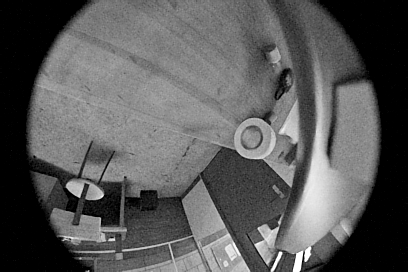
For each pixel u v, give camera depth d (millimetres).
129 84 68
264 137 113
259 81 116
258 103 138
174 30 58
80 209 370
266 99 141
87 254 496
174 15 51
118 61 55
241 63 94
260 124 121
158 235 1249
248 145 142
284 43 94
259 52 93
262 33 79
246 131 139
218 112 120
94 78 53
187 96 95
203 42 71
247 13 63
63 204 614
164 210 1698
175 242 1277
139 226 1210
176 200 2038
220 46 77
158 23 51
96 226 386
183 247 1256
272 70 114
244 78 106
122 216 808
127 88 69
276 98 136
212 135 137
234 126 145
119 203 1309
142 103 81
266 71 111
